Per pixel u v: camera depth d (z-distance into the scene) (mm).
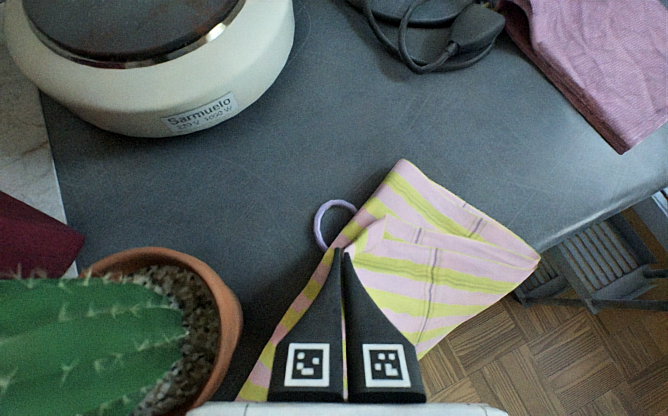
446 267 217
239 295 216
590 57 271
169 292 157
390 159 248
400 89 268
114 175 243
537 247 231
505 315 1060
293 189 240
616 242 799
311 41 283
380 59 278
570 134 256
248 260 224
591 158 250
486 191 241
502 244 220
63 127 255
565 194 240
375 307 156
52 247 201
